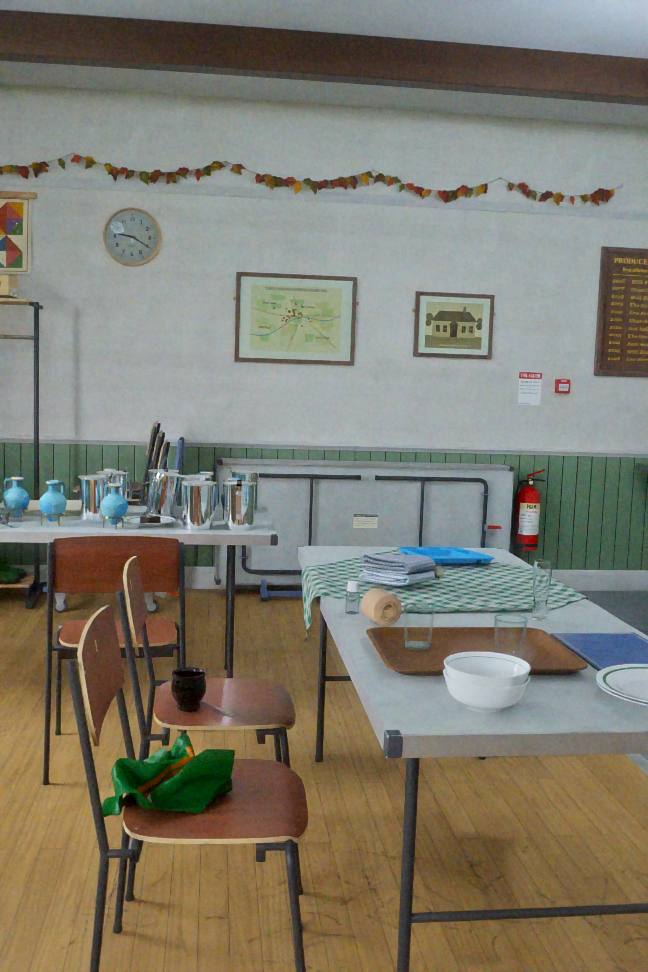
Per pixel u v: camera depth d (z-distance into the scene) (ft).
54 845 8.776
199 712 8.261
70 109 18.280
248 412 19.380
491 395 19.925
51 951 7.150
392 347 19.563
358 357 19.506
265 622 17.106
